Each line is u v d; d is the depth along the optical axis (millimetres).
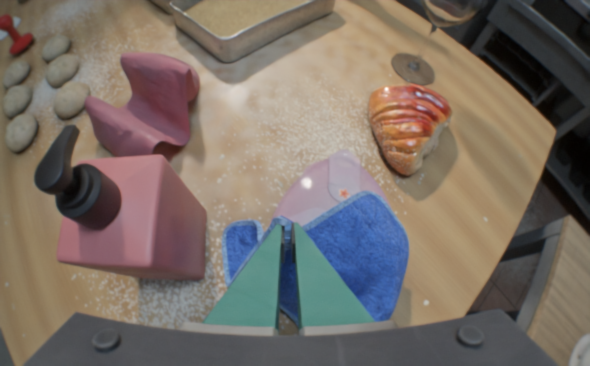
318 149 323
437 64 415
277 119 340
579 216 1281
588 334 245
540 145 357
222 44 346
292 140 326
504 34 1168
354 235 216
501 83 414
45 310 215
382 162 321
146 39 407
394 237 222
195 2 419
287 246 172
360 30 438
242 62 383
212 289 248
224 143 320
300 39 415
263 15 400
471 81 405
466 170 324
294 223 174
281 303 218
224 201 289
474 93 392
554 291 282
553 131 376
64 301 224
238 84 363
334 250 215
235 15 401
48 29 438
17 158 294
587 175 1123
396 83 383
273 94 358
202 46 398
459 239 282
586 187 1136
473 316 52
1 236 243
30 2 517
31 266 234
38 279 229
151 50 393
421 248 276
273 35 395
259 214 285
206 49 395
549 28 809
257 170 307
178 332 50
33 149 302
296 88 365
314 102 355
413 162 287
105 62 380
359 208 223
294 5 418
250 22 390
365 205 229
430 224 289
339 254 215
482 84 405
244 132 329
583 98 852
